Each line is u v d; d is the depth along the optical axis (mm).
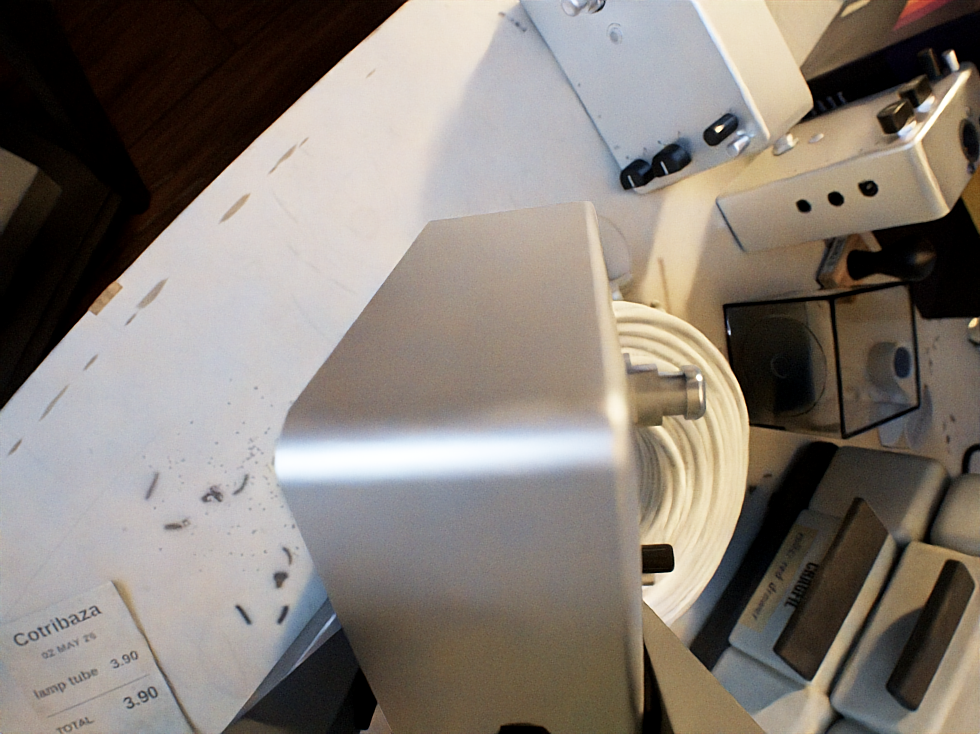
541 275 95
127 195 724
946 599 237
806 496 353
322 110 258
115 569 227
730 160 261
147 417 232
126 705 226
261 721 76
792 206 308
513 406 62
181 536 237
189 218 237
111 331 226
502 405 63
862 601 287
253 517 249
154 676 232
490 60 291
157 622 233
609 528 62
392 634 76
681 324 267
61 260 684
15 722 208
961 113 253
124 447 228
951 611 238
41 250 674
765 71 237
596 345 70
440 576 69
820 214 298
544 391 63
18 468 212
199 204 238
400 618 74
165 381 234
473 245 116
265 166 249
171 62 859
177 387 236
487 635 74
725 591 350
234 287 245
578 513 62
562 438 59
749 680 297
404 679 81
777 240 332
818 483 355
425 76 277
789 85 243
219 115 892
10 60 374
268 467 251
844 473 341
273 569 253
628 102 285
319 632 181
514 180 297
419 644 76
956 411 477
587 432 59
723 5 227
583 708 80
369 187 267
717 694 83
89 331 222
